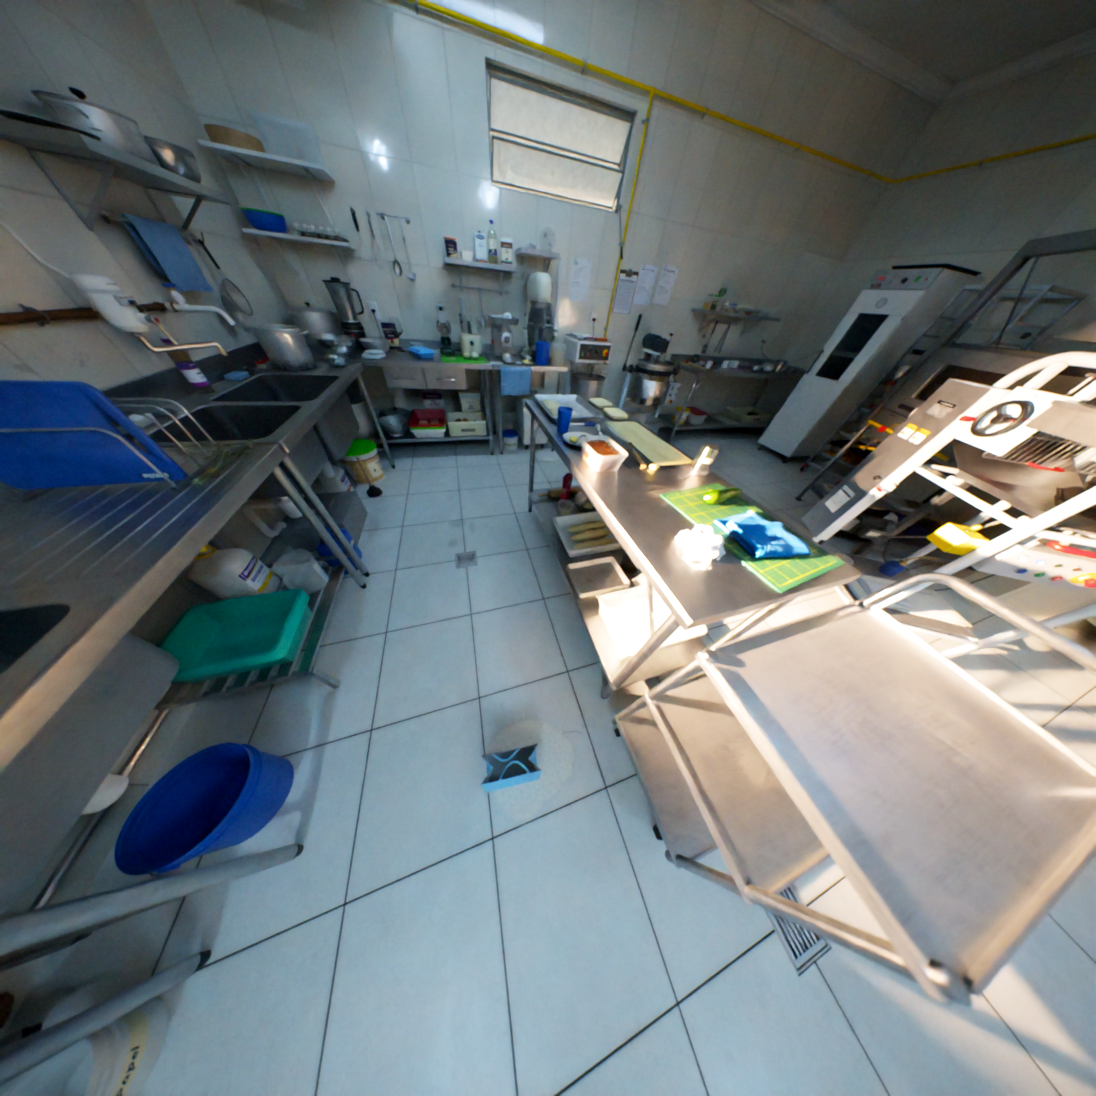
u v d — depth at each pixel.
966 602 1.842
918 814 0.379
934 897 0.323
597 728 1.115
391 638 1.323
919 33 1.933
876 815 0.374
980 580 1.809
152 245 1.098
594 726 1.120
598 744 1.075
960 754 0.438
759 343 3.531
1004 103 2.125
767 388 4.045
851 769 0.411
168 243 1.167
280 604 1.076
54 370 0.824
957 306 2.412
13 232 0.769
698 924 0.778
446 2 1.503
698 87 1.951
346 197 1.855
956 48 2.004
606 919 0.771
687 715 0.726
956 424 1.166
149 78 1.274
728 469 3.132
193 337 1.292
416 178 1.882
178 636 0.919
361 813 0.883
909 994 0.723
